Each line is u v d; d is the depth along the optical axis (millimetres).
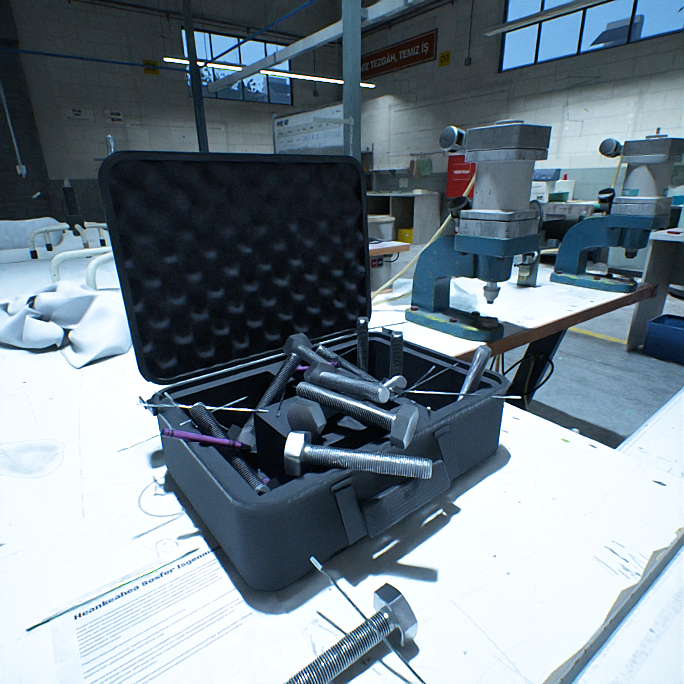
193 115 7976
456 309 1183
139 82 7353
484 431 545
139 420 697
